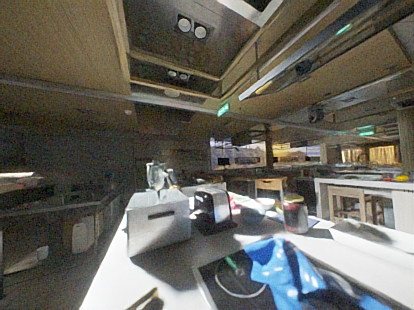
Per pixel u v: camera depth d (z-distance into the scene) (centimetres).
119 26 79.3
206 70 161.2
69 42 118.6
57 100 212.7
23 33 109.2
